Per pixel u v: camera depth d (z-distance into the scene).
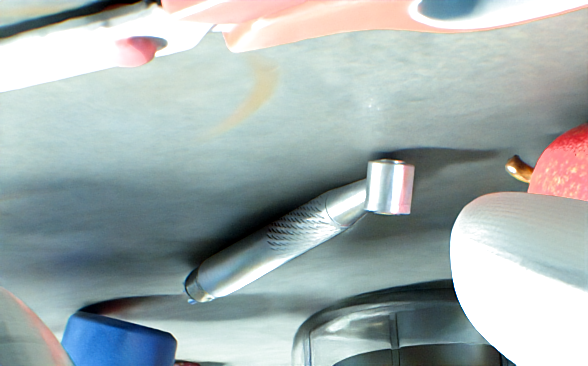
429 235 0.504
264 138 0.399
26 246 0.478
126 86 0.357
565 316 0.198
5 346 0.145
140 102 0.367
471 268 0.210
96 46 0.312
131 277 0.524
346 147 0.412
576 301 0.196
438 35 0.343
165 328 0.604
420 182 0.447
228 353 0.661
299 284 0.553
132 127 0.383
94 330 0.546
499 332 0.210
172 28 0.307
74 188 0.426
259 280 0.543
